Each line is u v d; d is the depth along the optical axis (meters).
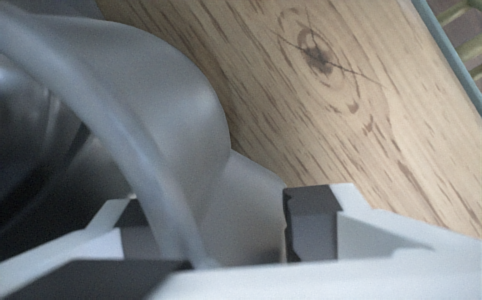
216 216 0.095
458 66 0.163
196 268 0.070
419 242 0.064
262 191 0.118
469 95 0.165
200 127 0.103
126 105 0.067
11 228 0.152
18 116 0.181
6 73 0.179
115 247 0.078
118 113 0.064
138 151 0.064
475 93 0.164
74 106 0.064
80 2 0.123
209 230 0.089
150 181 0.065
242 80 0.157
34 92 0.178
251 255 0.090
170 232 0.067
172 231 0.067
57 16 0.102
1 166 0.175
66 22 0.094
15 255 0.149
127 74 0.085
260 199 0.114
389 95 0.145
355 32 0.141
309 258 0.081
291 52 0.149
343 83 0.148
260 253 0.092
